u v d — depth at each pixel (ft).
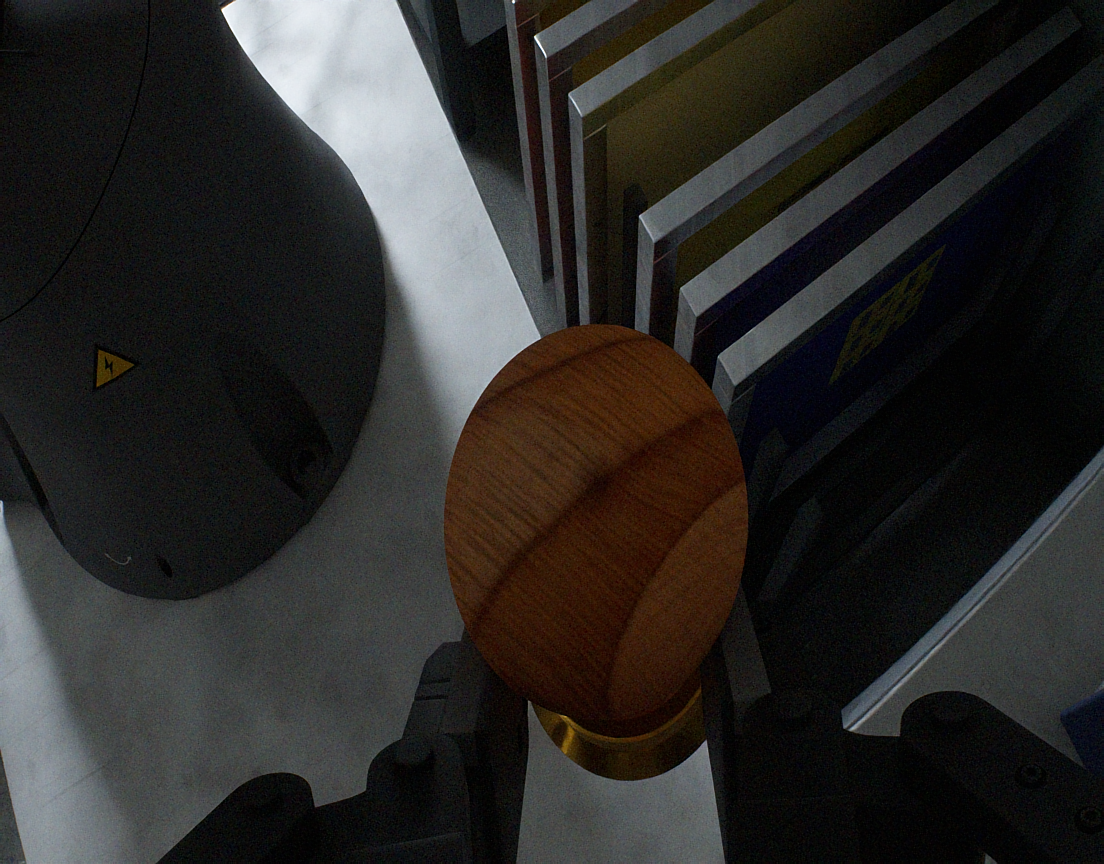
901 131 3.006
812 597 4.335
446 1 4.395
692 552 0.388
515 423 0.408
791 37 3.678
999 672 1.312
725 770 0.377
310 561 1.534
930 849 0.313
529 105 3.704
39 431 1.234
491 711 0.395
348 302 1.534
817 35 3.783
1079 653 1.309
